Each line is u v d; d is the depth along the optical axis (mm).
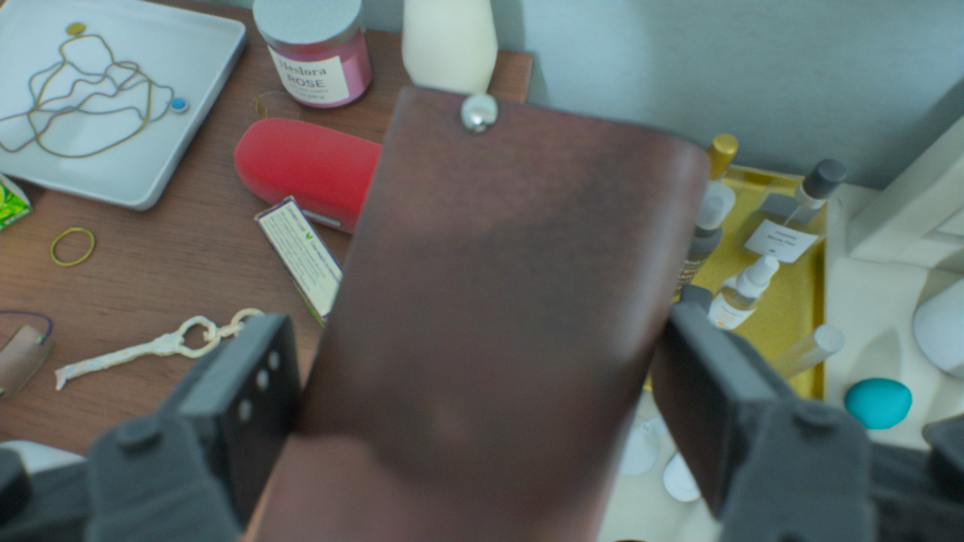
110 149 500
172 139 503
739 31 495
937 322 505
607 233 102
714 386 95
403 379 111
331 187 437
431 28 426
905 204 489
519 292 106
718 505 95
